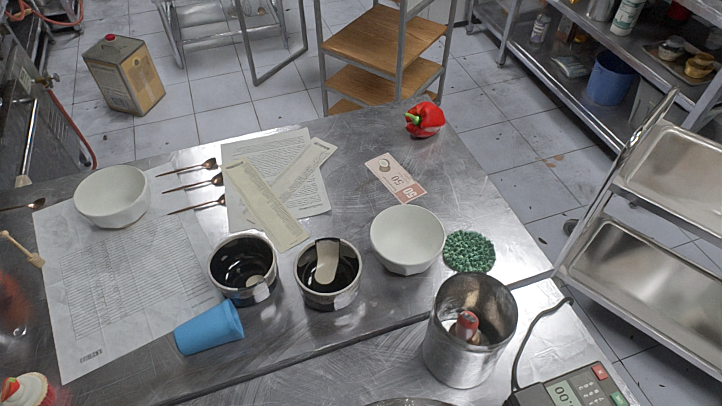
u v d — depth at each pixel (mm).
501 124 2524
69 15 3044
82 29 3201
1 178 1381
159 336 786
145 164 1057
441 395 722
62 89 2751
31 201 986
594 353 764
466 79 2797
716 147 1392
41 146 1707
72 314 813
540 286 846
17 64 1782
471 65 2893
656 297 1607
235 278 841
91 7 3404
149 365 755
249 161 1054
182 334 736
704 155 1379
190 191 1002
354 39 2210
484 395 721
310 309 818
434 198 986
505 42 2720
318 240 820
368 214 958
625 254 1723
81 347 774
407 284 850
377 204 975
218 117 2576
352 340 794
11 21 2685
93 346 775
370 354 765
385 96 2277
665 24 2123
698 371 1646
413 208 881
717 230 1198
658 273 1669
